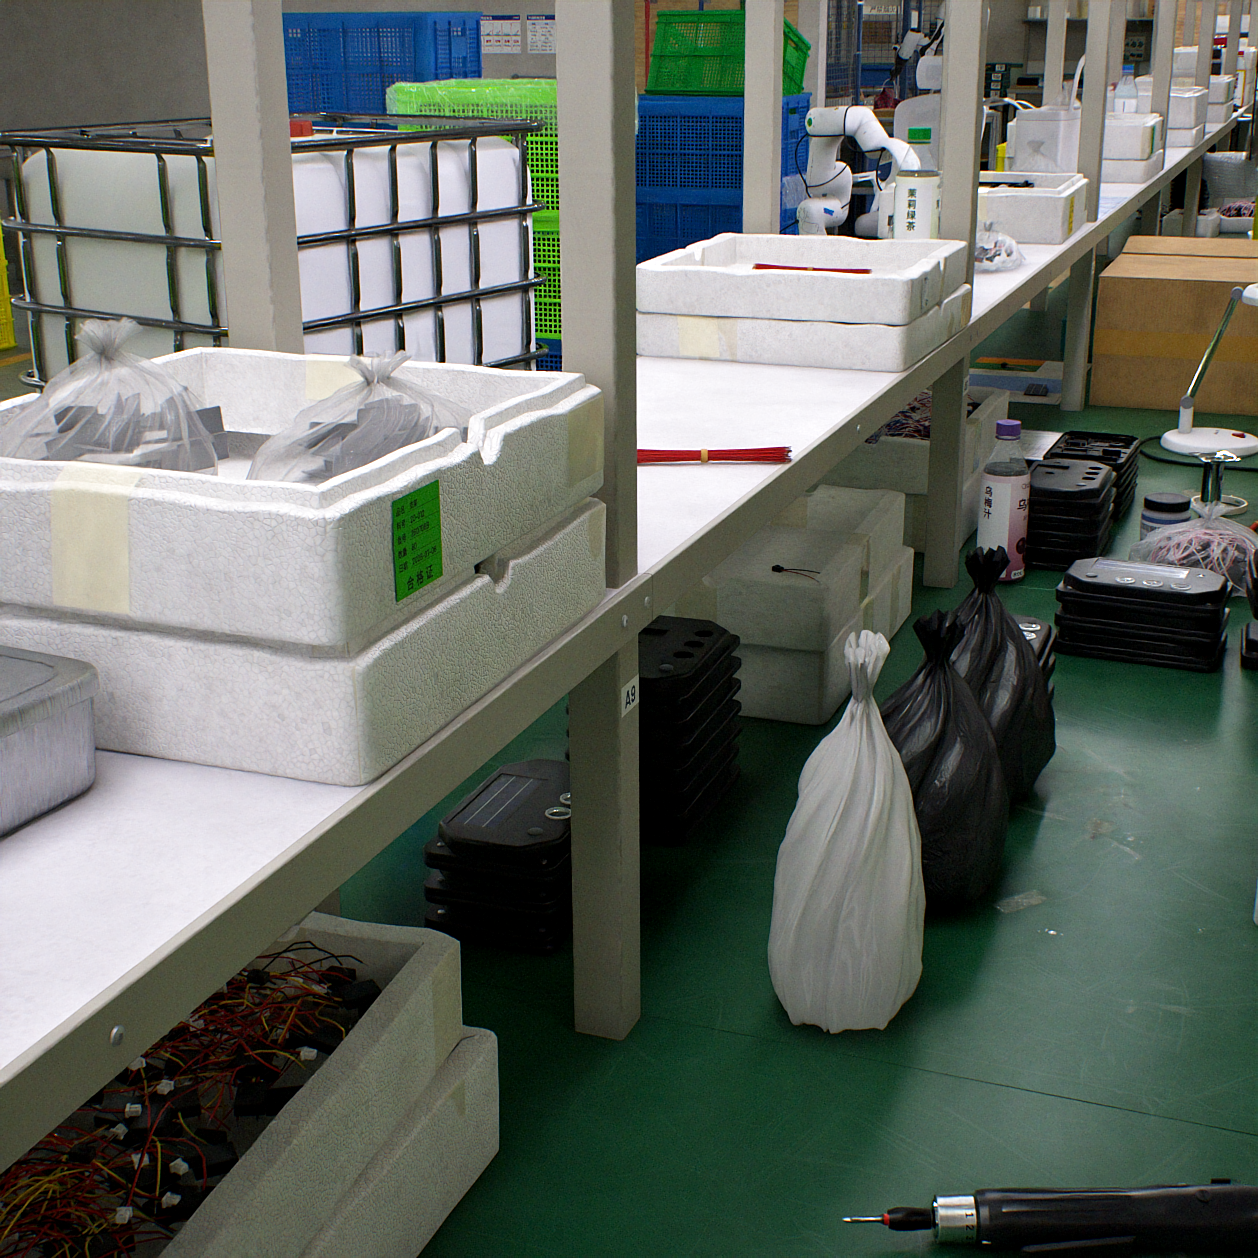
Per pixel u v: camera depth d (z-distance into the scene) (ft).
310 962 3.790
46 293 15.973
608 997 4.447
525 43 34.832
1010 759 5.599
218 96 4.083
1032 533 8.162
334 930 3.896
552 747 6.256
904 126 33.032
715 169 25.424
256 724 3.074
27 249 15.876
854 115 17.766
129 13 37.731
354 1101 3.393
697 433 5.602
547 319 20.333
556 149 19.878
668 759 5.475
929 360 6.812
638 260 26.223
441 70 21.587
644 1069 4.349
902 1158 4.005
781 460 5.215
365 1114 3.449
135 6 37.630
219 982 2.648
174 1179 3.224
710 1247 3.721
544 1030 4.518
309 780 3.082
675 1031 4.510
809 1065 4.360
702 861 5.410
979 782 4.957
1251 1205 3.648
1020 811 5.733
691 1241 3.739
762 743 6.278
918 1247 3.717
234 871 2.760
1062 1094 4.237
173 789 3.054
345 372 4.026
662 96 27.403
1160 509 8.487
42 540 3.104
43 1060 2.282
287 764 3.077
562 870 4.846
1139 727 6.395
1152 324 11.307
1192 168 18.107
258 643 3.061
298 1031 3.681
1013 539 7.926
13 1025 2.343
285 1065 3.679
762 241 7.634
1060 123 12.690
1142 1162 3.985
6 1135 2.231
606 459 4.008
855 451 8.361
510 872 4.818
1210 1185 3.699
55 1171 3.118
